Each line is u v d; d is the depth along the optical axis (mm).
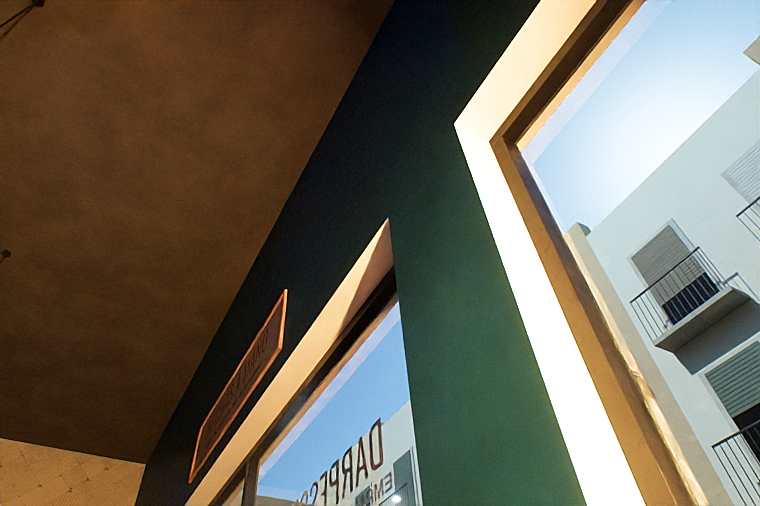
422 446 1149
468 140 1546
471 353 1105
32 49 2885
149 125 3230
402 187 1786
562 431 819
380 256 1933
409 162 1807
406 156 1853
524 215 1328
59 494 5456
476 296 1161
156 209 3659
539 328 1001
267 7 2808
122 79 3027
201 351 4740
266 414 2609
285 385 2450
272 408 2576
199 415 3906
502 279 1096
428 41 2071
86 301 4231
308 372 2391
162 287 4172
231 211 3707
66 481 5568
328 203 2610
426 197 1582
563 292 1108
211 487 3118
